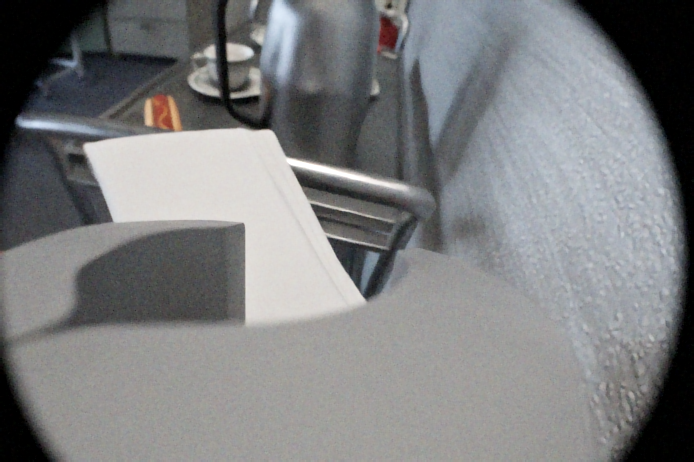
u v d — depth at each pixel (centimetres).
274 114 34.9
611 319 13.1
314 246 21.2
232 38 72.9
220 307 8.5
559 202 18.5
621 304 12.7
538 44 23.2
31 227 123.5
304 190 39.8
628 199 13.2
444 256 8.8
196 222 8.3
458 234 33.4
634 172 13.0
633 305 12.0
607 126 15.1
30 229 122.8
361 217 36.9
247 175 19.5
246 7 241.3
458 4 50.5
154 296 6.0
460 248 32.1
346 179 25.6
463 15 46.4
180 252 6.6
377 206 40.4
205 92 48.4
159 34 224.2
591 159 16.2
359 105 35.0
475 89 36.4
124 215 14.6
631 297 12.2
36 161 150.1
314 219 21.9
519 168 23.9
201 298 7.6
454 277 5.4
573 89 18.4
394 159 48.4
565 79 19.3
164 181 16.9
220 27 26.7
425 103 62.8
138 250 5.3
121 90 210.2
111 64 237.7
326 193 40.2
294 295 16.6
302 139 35.9
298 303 16.4
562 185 18.4
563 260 17.2
